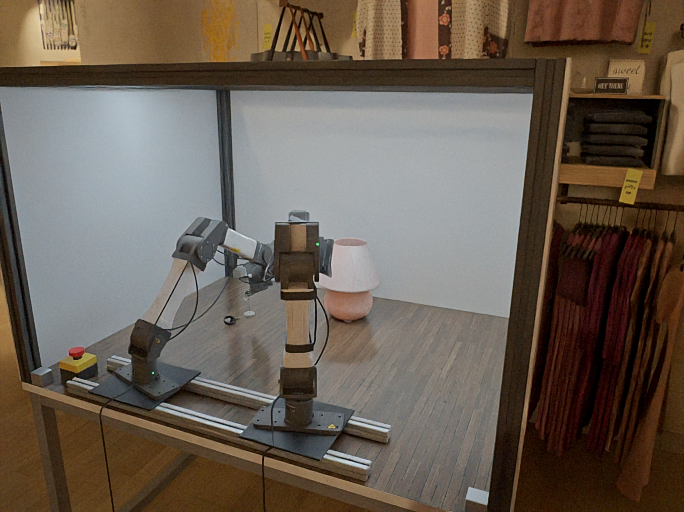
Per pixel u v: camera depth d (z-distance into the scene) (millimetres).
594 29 1945
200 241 1394
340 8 2561
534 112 768
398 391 1407
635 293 1868
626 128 1931
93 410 1335
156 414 1269
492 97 1722
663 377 1942
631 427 1994
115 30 3078
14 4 6123
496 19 2096
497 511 969
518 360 881
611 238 1976
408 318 1872
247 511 2118
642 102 2172
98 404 1327
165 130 1833
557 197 2096
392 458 1145
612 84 1966
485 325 1822
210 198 2119
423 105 1814
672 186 2225
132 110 1682
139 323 1344
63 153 1467
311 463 1116
